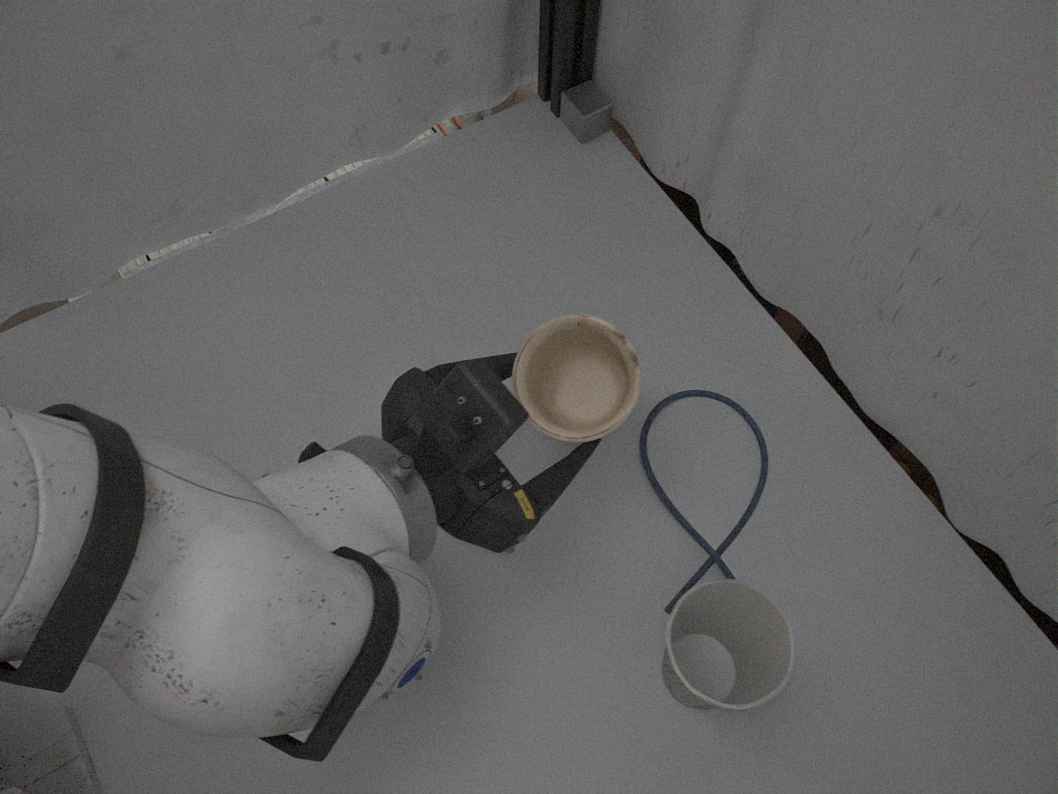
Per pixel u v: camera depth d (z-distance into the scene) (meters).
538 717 0.626
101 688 0.631
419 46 0.784
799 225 0.696
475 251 0.809
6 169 0.648
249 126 0.742
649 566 0.677
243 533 0.311
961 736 0.624
